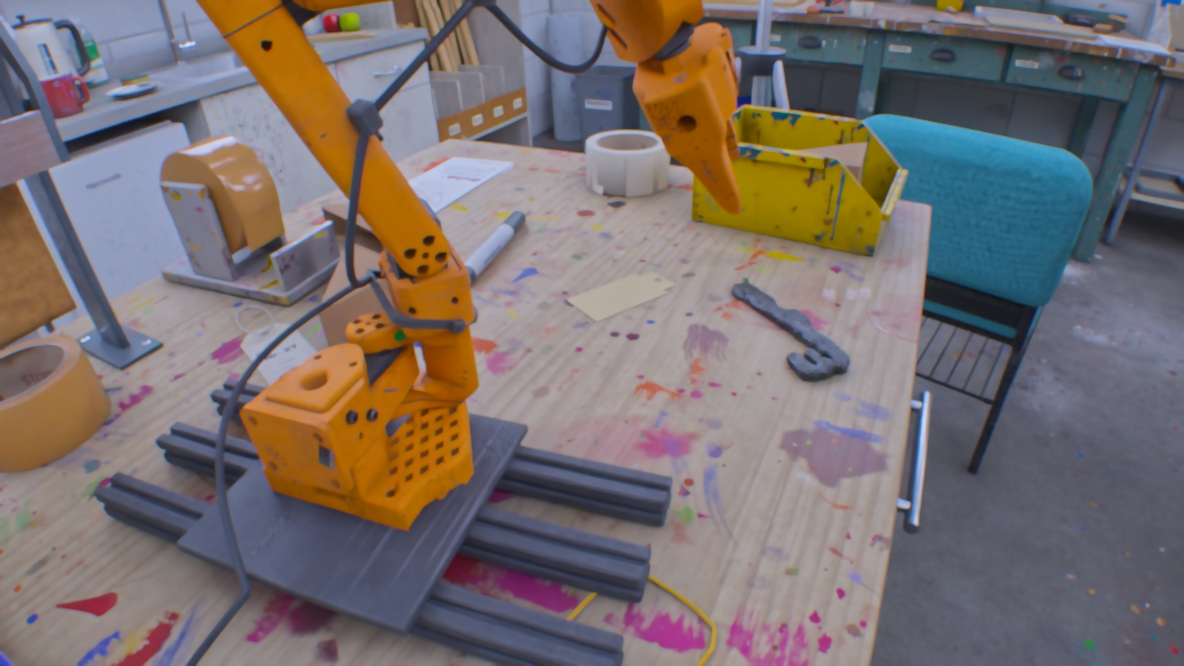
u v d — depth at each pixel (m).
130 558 0.314
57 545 0.320
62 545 0.320
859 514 0.326
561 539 0.296
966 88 2.978
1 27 0.312
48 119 0.334
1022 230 1.083
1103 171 2.223
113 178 1.376
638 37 0.288
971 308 1.351
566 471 0.332
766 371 0.435
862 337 0.465
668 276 0.555
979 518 1.369
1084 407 1.664
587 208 0.694
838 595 0.286
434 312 0.293
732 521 0.327
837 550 0.308
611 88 3.255
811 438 0.377
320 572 0.274
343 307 0.472
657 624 0.279
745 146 0.579
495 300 0.531
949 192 1.131
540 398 0.419
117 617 0.283
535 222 0.667
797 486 0.345
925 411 0.532
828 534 0.316
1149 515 1.326
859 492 0.339
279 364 0.461
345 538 0.290
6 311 0.366
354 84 1.947
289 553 0.283
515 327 0.494
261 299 0.542
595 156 0.710
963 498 1.422
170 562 0.312
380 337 0.303
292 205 1.858
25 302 0.376
